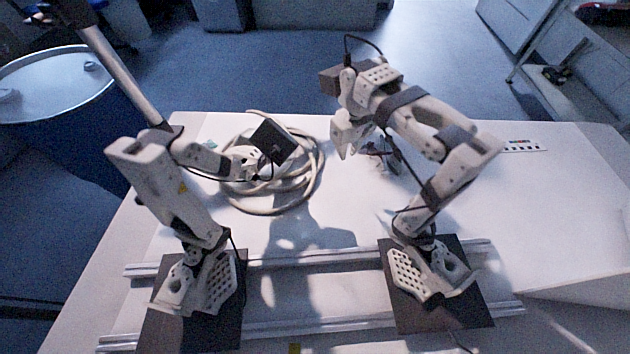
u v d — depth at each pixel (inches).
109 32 92.95
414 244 13.13
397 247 16.16
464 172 8.11
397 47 86.86
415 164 21.50
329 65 80.14
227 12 85.40
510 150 22.35
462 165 8.04
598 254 16.95
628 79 56.29
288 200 19.39
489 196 19.63
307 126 24.24
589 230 17.97
